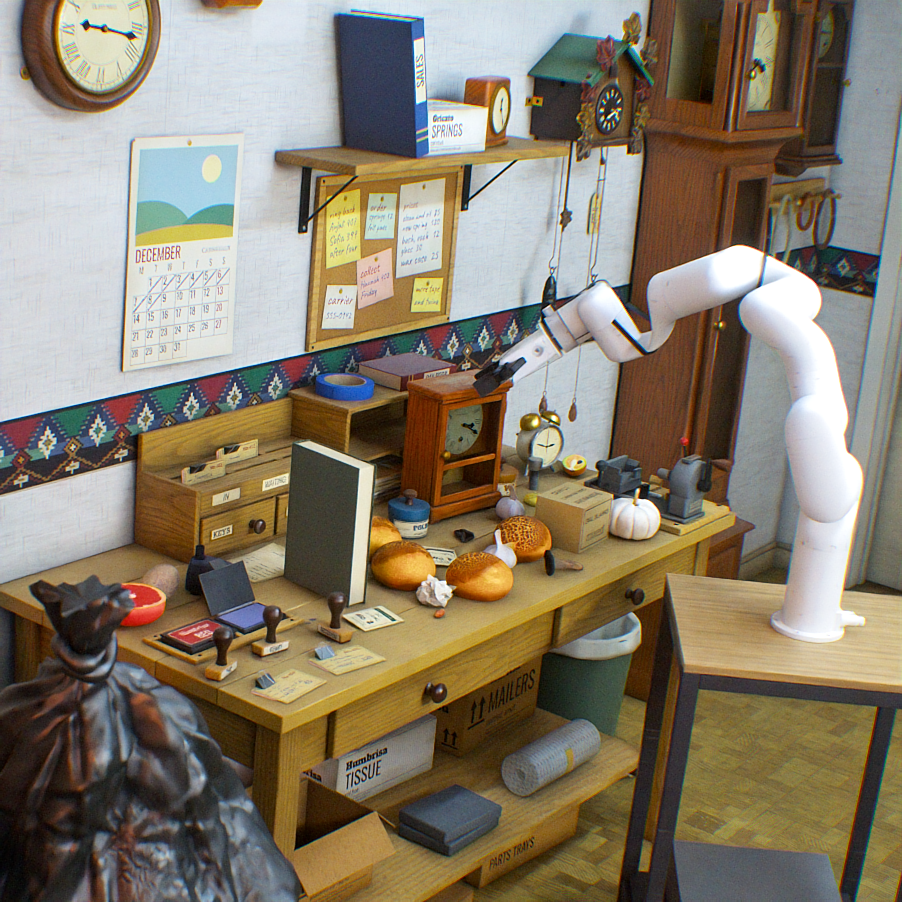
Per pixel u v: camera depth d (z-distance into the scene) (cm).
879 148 492.5
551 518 324.8
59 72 265.0
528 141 357.2
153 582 284.5
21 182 272.0
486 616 291.6
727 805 391.5
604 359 428.2
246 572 287.7
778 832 380.6
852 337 511.1
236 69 302.2
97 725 213.3
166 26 286.6
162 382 309.2
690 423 426.2
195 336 311.1
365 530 288.7
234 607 284.1
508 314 389.5
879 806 394.6
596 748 372.8
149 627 277.8
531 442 361.3
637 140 383.5
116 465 305.8
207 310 311.8
